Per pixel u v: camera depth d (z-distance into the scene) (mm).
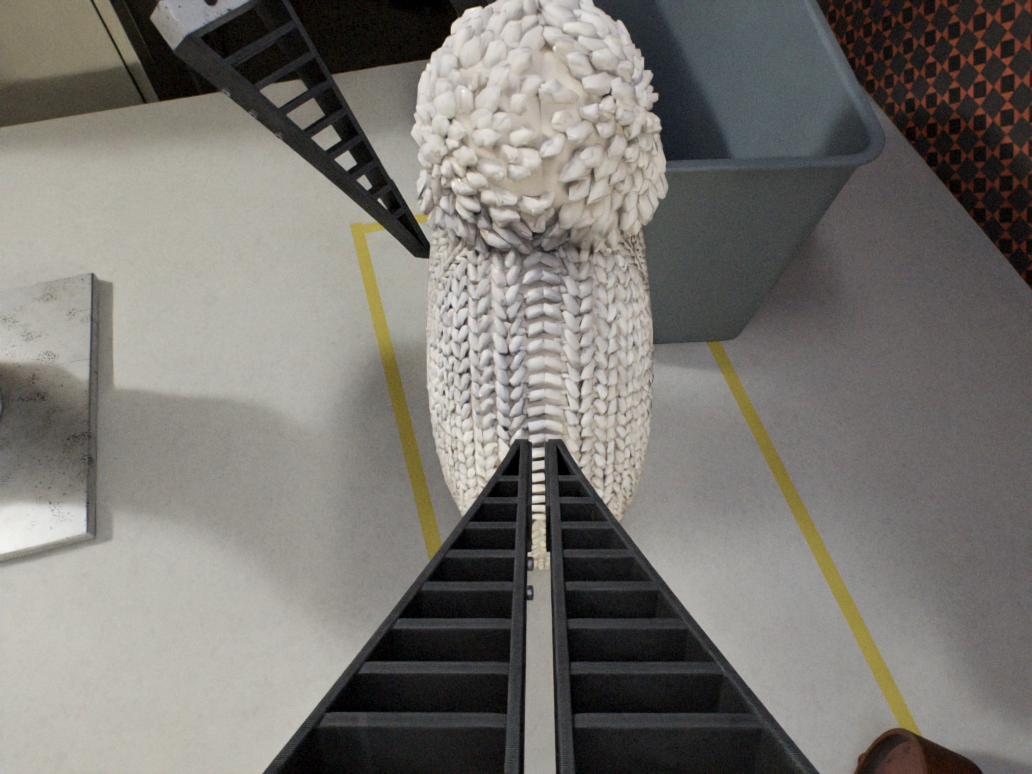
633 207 193
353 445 635
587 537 162
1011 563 596
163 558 577
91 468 606
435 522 600
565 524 162
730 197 497
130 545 582
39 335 670
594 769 114
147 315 703
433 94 182
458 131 172
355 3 2228
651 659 133
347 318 708
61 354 660
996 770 514
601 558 151
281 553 582
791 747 104
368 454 631
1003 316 734
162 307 708
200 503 603
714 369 689
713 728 109
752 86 657
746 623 564
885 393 681
